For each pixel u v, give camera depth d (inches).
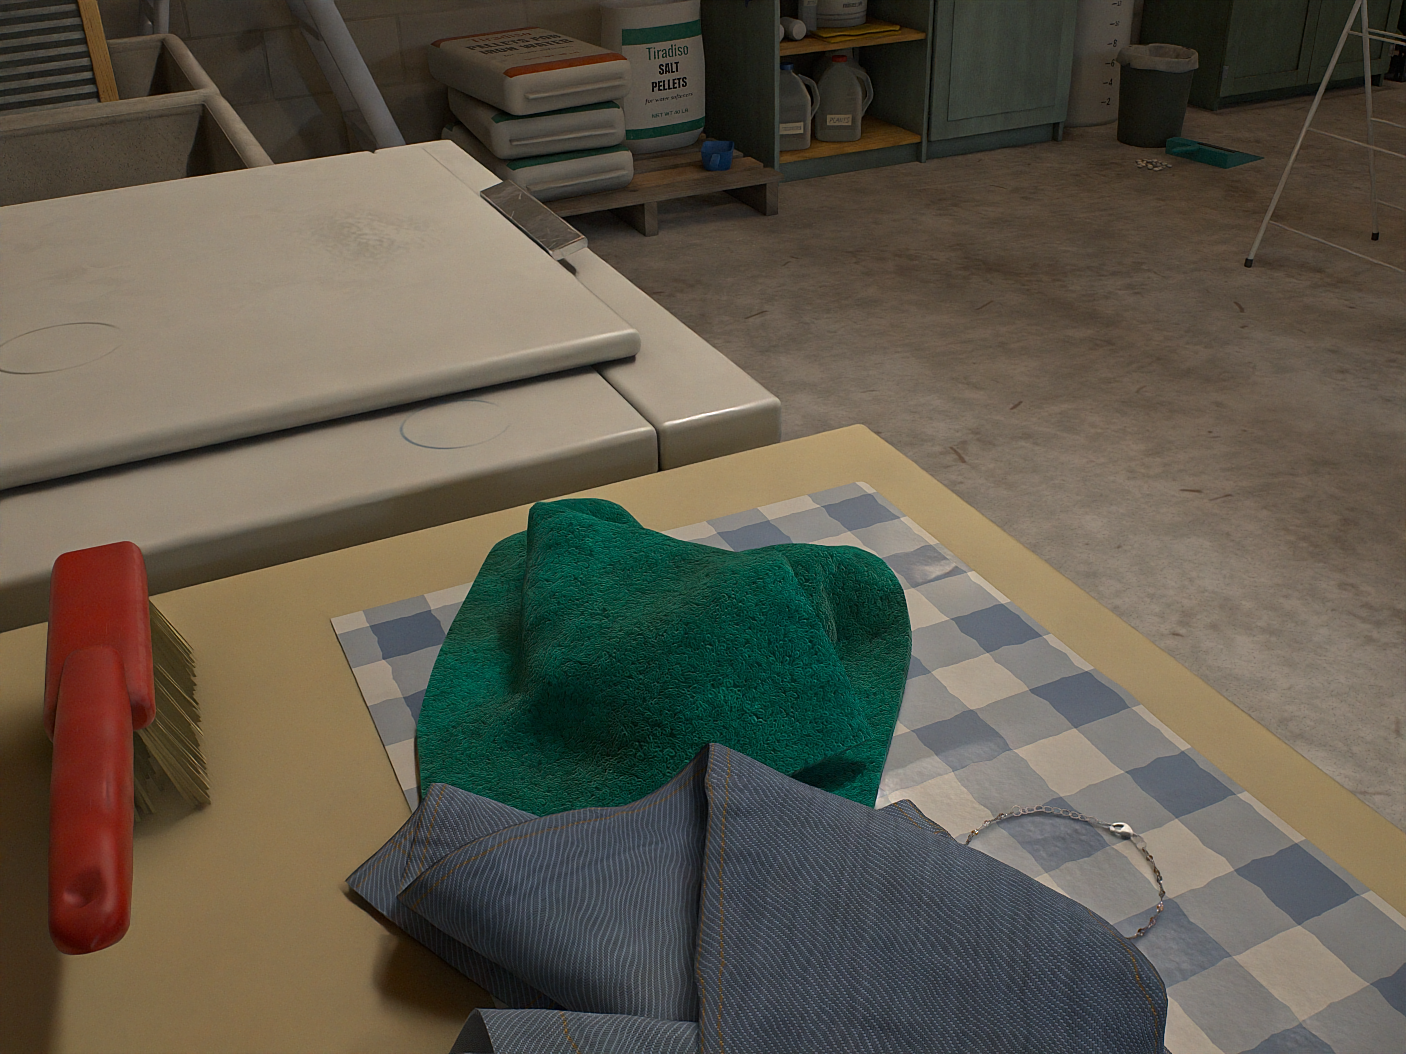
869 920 15.20
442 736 20.43
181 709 20.49
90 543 26.09
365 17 158.70
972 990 14.37
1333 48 201.27
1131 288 135.68
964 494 100.20
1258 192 162.64
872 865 15.84
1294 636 83.58
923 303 133.44
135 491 27.88
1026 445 106.72
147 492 27.83
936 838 16.62
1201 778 19.37
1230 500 98.39
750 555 22.35
